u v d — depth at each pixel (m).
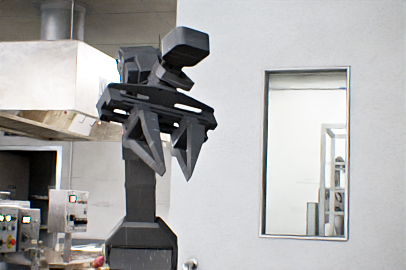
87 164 9.924
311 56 2.226
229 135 2.271
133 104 0.968
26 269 0.865
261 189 2.222
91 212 9.846
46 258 5.712
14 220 4.952
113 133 7.804
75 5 6.679
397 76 2.151
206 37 0.972
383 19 2.178
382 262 2.111
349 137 2.170
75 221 5.817
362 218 2.138
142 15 6.997
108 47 8.390
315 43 2.226
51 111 6.754
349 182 2.158
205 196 2.273
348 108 2.176
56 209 5.676
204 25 2.329
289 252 2.186
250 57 2.278
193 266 2.246
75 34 6.674
